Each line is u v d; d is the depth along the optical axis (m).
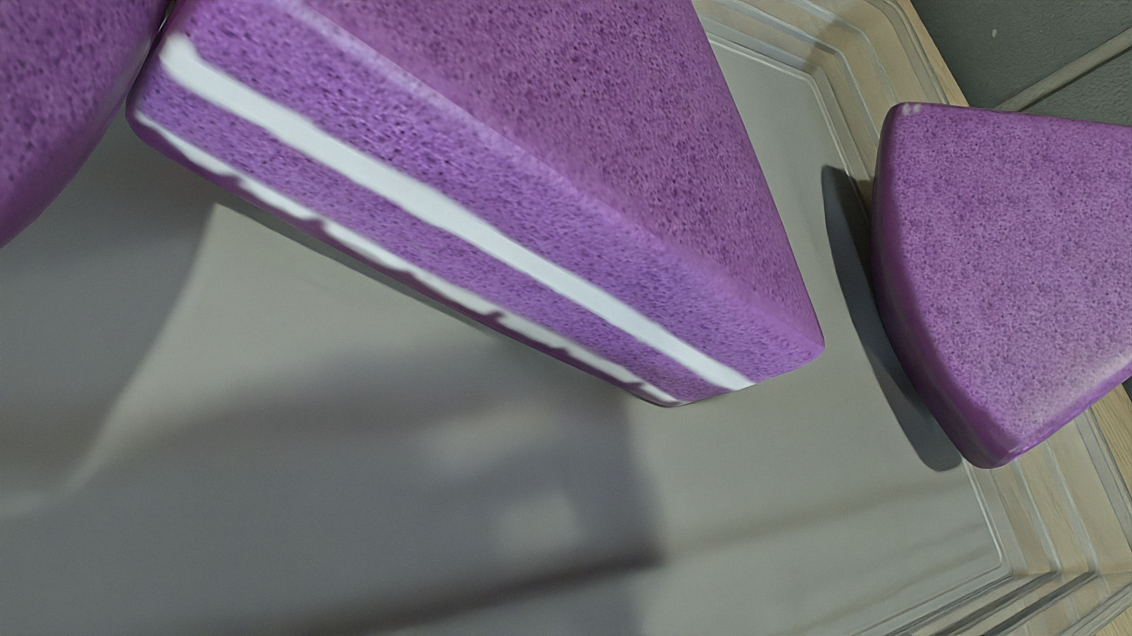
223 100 0.116
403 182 0.128
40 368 0.117
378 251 0.146
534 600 0.154
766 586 0.197
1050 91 0.489
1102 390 0.226
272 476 0.132
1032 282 0.238
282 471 0.134
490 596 0.148
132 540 0.116
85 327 0.124
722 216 0.154
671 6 0.169
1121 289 0.230
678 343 0.165
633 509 0.180
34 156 0.083
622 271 0.144
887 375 0.280
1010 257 0.241
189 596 0.117
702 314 0.154
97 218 0.132
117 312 0.128
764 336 0.160
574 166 0.127
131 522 0.117
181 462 0.124
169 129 0.123
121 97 0.099
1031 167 0.246
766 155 0.292
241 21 0.103
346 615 0.131
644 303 0.153
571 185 0.126
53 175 0.086
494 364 0.172
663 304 0.153
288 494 0.133
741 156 0.168
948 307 0.243
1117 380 0.225
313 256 0.155
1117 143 0.240
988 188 0.248
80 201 0.131
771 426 0.225
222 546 0.123
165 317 0.132
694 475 0.197
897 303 0.252
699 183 0.152
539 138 0.123
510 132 0.119
